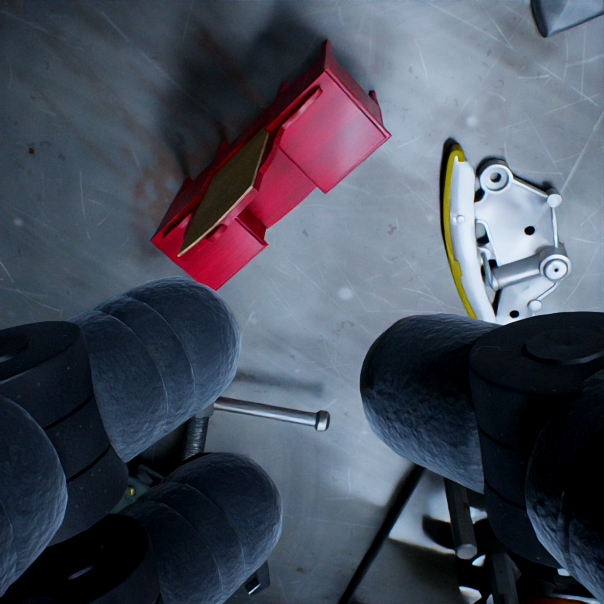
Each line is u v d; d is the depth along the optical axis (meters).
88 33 0.334
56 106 0.352
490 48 0.329
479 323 0.104
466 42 0.329
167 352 0.095
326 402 0.434
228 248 0.308
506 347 0.092
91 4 0.327
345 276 0.391
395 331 0.109
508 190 0.355
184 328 0.099
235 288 0.398
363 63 0.335
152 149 0.361
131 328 0.095
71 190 0.373
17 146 0.363
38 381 0.080
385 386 0.104
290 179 0.312
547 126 0.346
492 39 0.327
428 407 0.097
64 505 0.080
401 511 0.463
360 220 0.375
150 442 0.097
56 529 0.080
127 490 0.449
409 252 0.383
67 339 0.086
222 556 0.105
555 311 0.396
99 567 0.093
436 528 0.469
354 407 0.435
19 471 0.073
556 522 0.075
